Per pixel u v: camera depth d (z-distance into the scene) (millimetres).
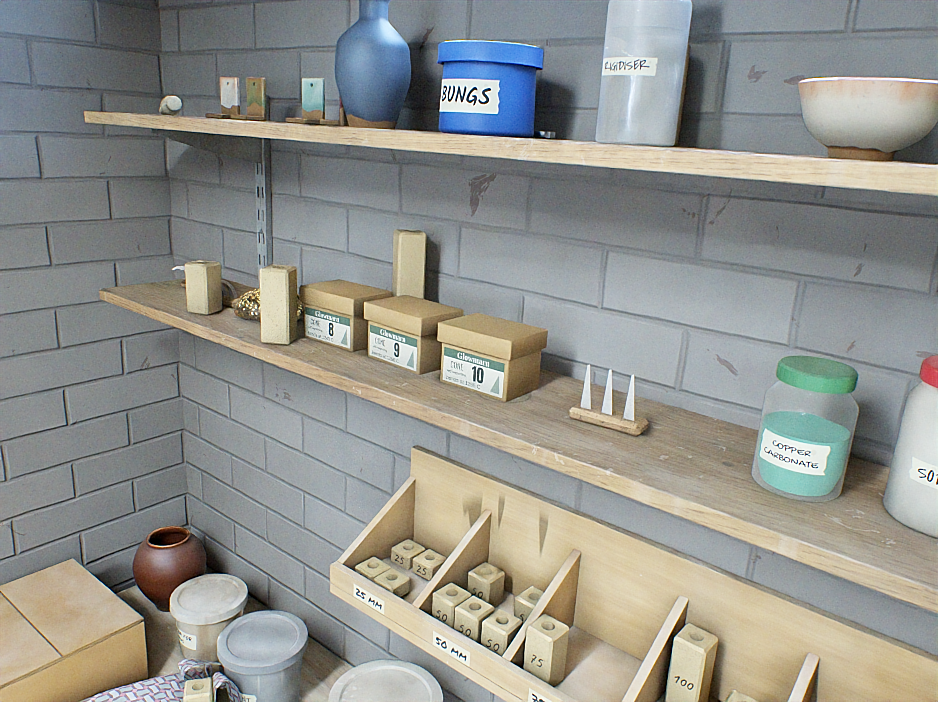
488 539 1063
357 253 1149
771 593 816
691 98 781
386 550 1124
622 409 824
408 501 1139
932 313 680
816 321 744
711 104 769
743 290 785
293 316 990
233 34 1239
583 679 900
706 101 772
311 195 1191
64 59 1257
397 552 1104
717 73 760
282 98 1192
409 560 1094
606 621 962
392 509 1113
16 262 1269
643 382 879
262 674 1164
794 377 620
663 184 818
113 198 1371
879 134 546
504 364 814
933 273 674
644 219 840
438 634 932
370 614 1014
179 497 1622
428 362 903
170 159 1431
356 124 900
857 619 774
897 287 694
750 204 764
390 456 1189
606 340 900
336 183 1149
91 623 1220
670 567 887
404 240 986
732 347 804
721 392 821
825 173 511
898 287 693
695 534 874
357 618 1327
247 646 1206
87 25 1273
